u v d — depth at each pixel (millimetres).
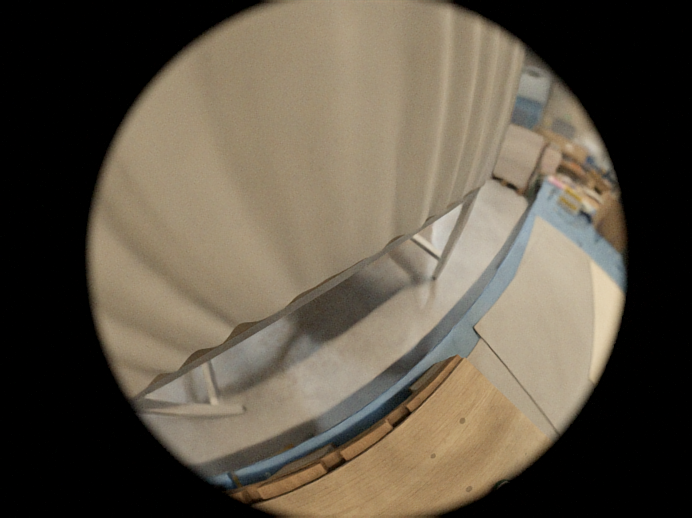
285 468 197
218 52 55
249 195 154
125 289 91
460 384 240
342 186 208
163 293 134
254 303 233
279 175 155
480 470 125
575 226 770
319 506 109
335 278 379
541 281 514
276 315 329
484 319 455
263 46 67
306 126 136
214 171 117
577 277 494
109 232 67
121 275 85
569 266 543
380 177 240
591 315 358
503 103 304
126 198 68
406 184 292
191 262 140
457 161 326
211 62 58
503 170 2163
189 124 79
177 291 151
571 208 867
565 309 413
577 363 271
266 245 202
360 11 74
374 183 241
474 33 119
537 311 437
